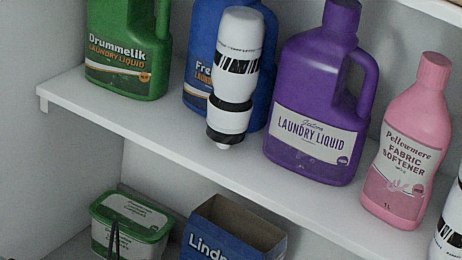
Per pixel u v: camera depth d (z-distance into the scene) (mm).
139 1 1159
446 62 785
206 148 1097
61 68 1313
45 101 1293
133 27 1169
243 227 1328
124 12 1151
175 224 1553
